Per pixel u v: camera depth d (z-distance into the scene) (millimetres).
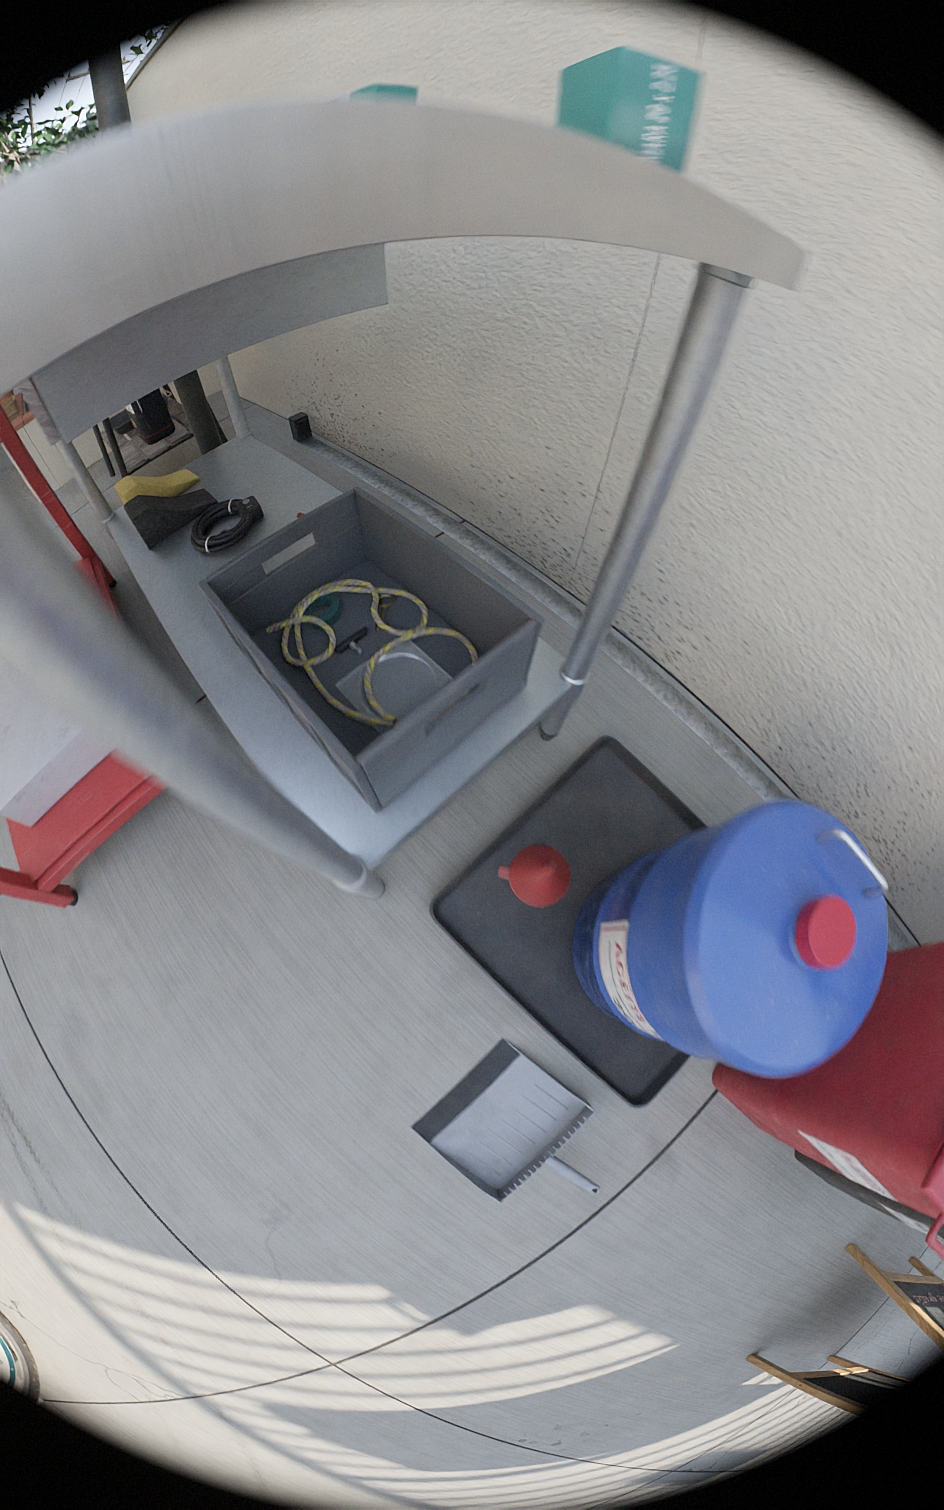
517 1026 714
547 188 62
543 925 782
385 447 1222
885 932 355
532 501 975
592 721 957
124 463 1039
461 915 788
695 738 947
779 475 513
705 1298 404
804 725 773
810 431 424
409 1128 631
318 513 640
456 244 538
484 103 229
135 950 732
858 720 652
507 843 842
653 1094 620
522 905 796
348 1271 479
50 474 1345
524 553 1131
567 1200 563
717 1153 583
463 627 707
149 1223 468
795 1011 328
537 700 699
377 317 818
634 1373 301
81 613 106
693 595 815
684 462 629
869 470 390
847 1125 299
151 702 150
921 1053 282
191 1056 657
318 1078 663
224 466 979
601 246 405
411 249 595
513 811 876
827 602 583
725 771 916
